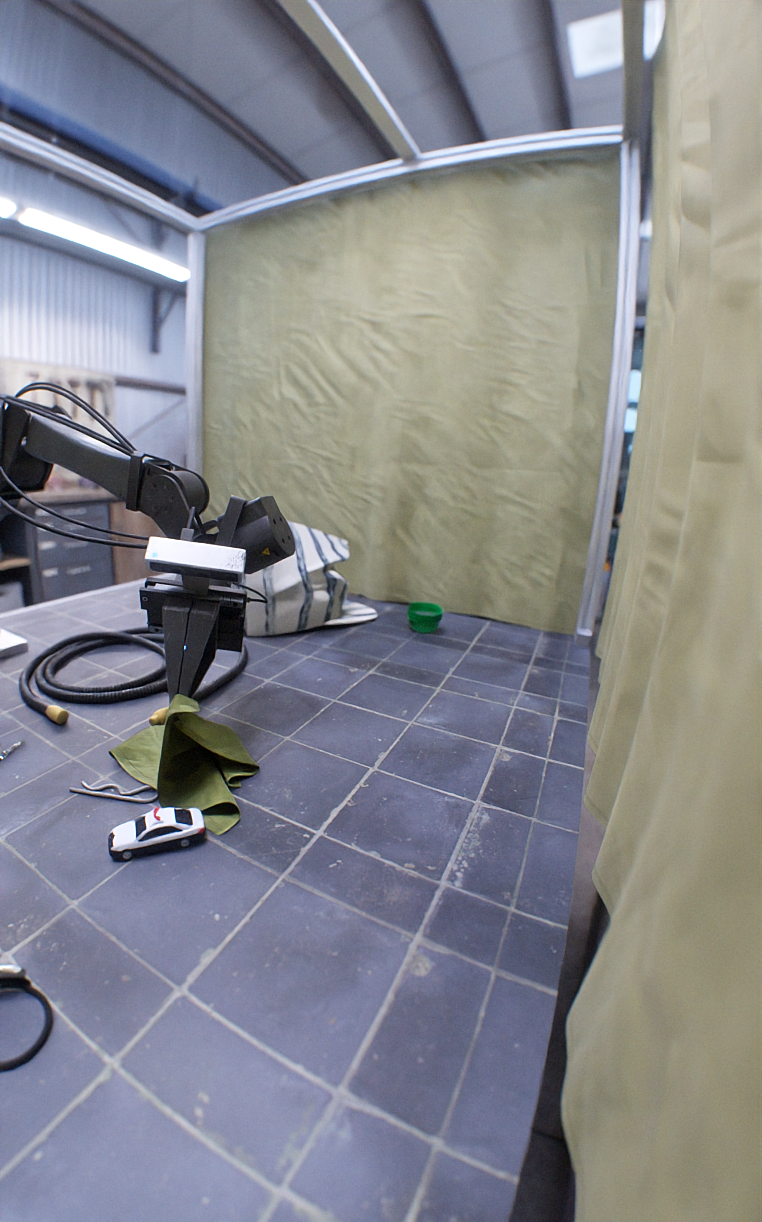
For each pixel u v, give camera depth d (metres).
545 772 0.466
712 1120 0.088
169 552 0.414
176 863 0.336
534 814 0.404
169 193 3.464
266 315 1.058
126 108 3.178
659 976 0.137
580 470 0.823
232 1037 0.217
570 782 0.449
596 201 0.693
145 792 0.412
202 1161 0.157
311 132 4.552
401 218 0.862
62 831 0.354
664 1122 0.108
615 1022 0.157
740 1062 0.087
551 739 0.528
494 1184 0.150
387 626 0.906
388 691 0.639
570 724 0.562
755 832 0.109
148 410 4.273
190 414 1.189
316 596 0.828
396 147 0.749
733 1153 0.076
